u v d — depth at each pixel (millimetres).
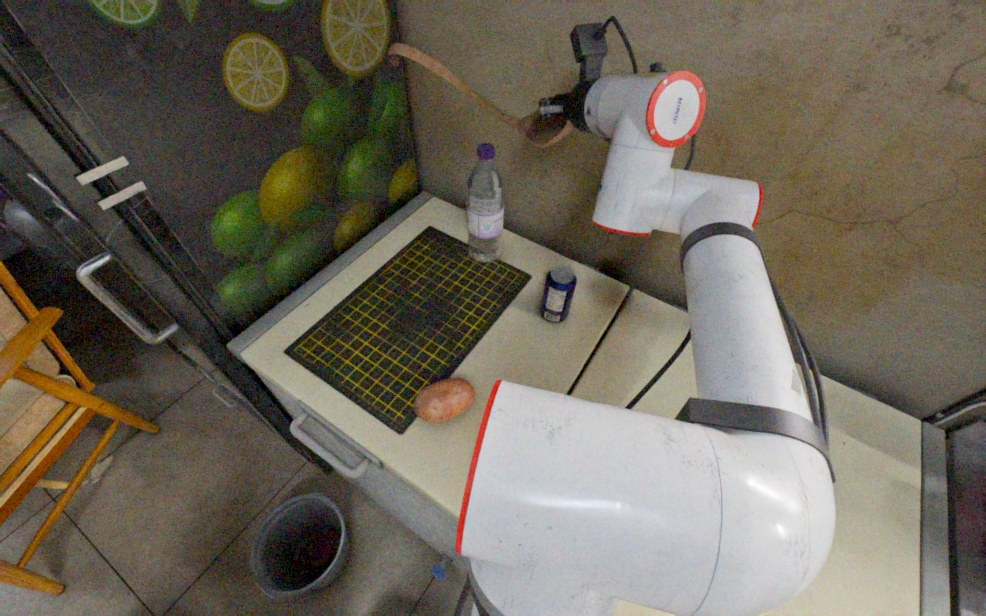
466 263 994
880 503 694
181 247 692
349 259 989
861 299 790
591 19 735
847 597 611
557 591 252
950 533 757
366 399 772
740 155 745
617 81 534
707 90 708
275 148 754
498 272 980
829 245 760
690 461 250
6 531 1370
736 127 720
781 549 232
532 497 241
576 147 912
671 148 513
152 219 638
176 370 1749
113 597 1274
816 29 588
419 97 1064
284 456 1550
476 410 769
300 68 727
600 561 237
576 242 1090
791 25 599
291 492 1474
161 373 1739
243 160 714
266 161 750
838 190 697
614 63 760
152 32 541
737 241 437
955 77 546
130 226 621
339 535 1372
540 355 846
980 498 766
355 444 726
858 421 783
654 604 246
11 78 466
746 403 310
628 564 235
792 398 310
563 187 999
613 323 905
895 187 653
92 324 1874
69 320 1883
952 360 772
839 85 612
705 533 231
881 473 724
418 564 1355
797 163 705
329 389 784
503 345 858
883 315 787
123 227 612
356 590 1307
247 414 1643
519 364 832
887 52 564
